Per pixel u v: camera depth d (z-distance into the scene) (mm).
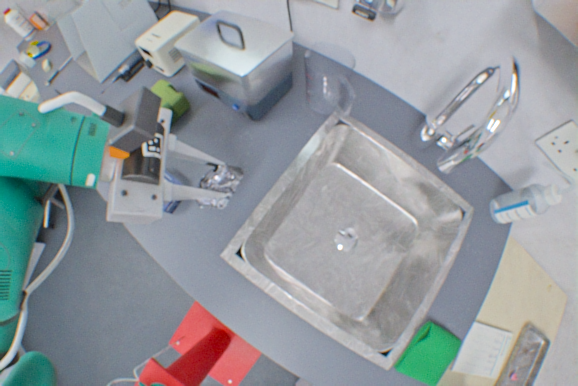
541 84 203
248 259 371
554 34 141
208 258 362
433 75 347
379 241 532
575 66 145
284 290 351
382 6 240
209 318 1132
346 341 327
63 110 134
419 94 408
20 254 101
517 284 470
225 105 436
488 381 401
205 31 320
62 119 128
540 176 315
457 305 339
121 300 1145
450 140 354
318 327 334
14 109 92
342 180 569
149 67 432
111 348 1054
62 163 133
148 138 144
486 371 401
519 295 462
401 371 307
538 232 415
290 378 1061
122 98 452
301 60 469
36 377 159
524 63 203
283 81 394
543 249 435
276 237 534
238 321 336
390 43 349
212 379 1046
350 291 503
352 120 425
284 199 430
